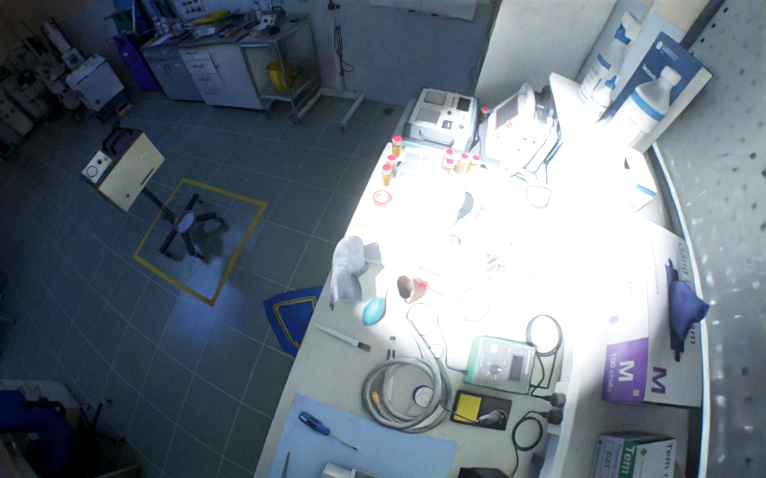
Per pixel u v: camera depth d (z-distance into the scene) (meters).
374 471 0.497
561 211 0.857
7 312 1.128
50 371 1.030
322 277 1.646
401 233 0.789
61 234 1.632
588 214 0.332
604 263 0.297
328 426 0.544
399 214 0.831
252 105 2.241
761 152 0.163
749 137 0.182
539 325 0.681
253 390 1.293
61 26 1.748
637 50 0.500
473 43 1.698
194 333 1.407
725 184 0.231
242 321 1.478
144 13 1.689
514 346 0.570
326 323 0.667
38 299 1.278
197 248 1.685
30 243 1.532
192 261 1.635
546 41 0.845
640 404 0.168
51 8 1.438
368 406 0.563
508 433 0.544
